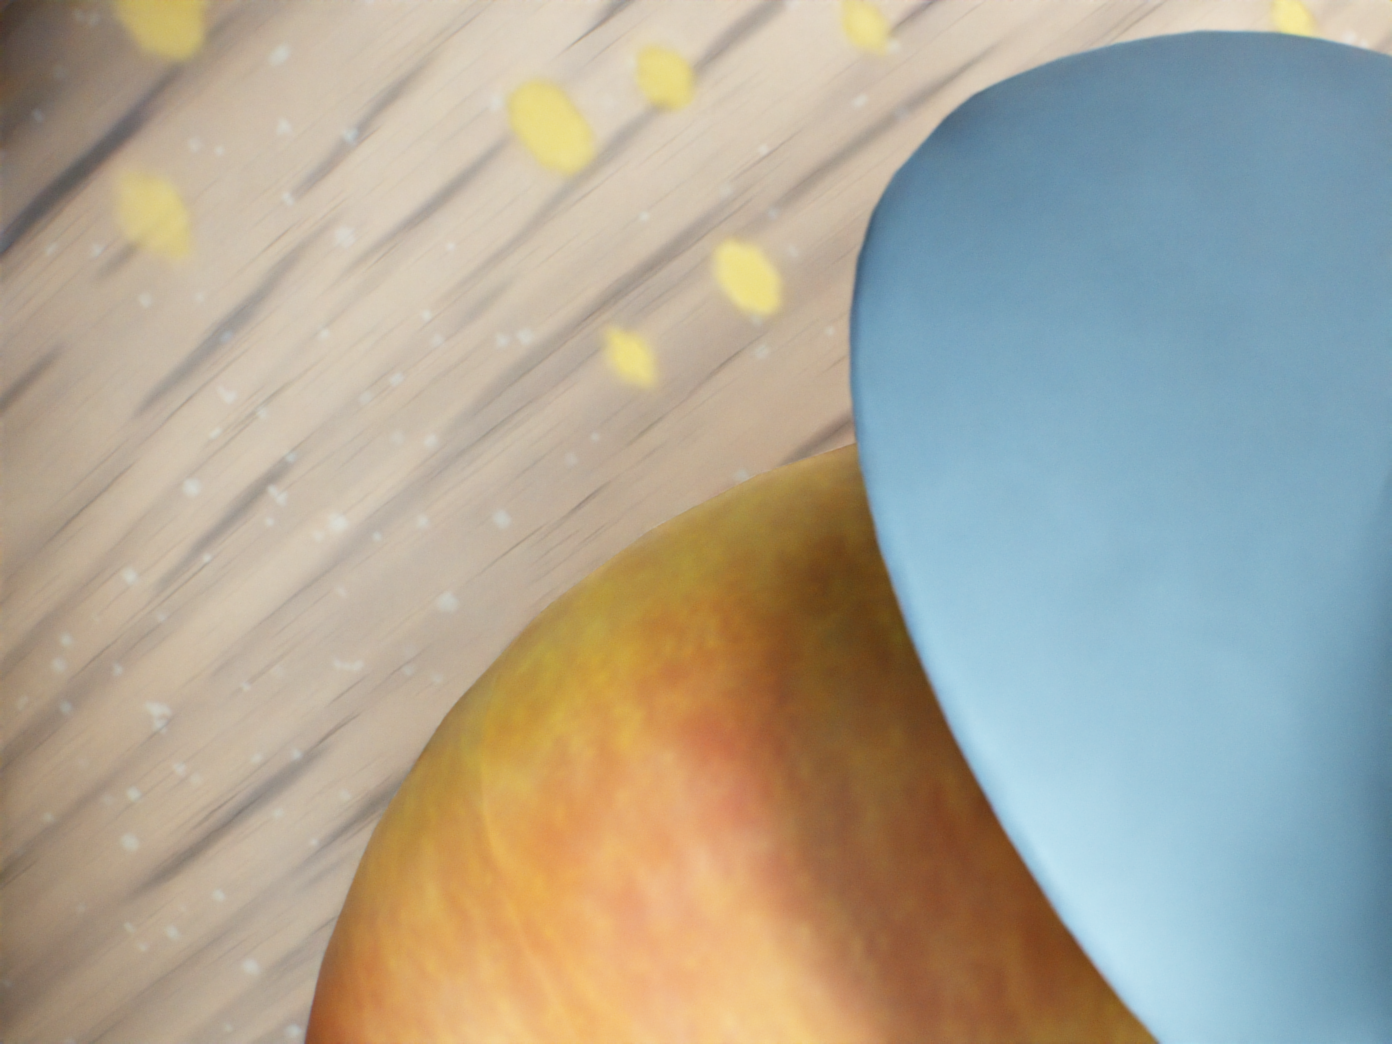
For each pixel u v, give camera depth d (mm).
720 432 110
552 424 110
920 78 105
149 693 114
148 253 107
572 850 57
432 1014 58
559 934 56
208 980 120
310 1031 68
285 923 119
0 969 120
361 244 107
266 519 111
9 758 116
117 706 115
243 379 109
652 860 56
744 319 108
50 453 110
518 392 109
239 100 105
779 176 106
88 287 108
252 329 108
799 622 61
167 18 103
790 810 56
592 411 110
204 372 109
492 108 105
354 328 108
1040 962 53
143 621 113
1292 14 103
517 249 107
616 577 70
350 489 111
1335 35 104
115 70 104
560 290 108
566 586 112
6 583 113
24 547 112
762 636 61
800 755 57
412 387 109
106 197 106
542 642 69
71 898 118
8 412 110
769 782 56
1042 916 53
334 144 105
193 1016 121
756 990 53
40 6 103
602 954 55
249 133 105
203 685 114
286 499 111
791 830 55
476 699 69
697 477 111
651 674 61
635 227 107
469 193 106
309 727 115
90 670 114
